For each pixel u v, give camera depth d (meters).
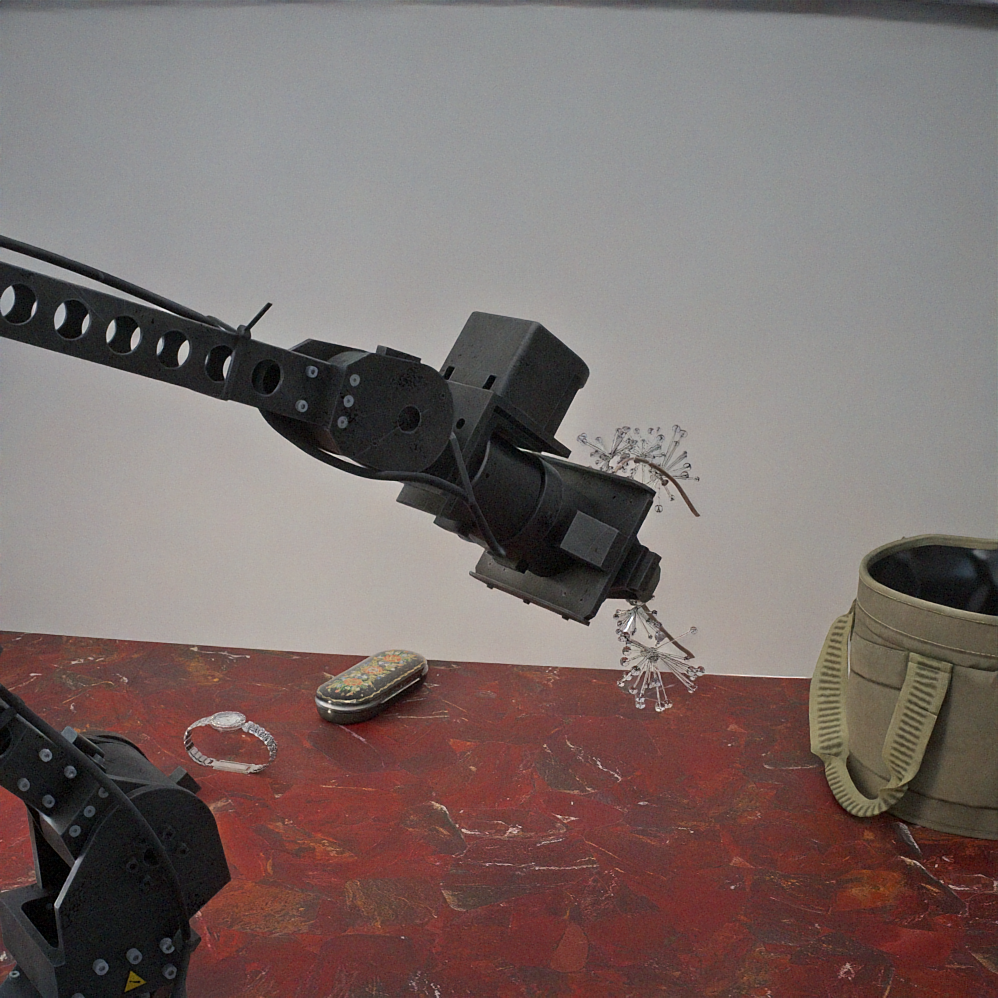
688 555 1.421
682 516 1.411
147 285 1.397
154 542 1.469
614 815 1.134
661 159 1.321
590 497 0.832
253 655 1.471
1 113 1.362
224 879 0.690
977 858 1.059
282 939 0.935
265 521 1.451
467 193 1.346
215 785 1.165
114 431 1.440
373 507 1.437
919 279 1.328
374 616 1.468
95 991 0.653
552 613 1.450
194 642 1.495
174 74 1.338
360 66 1.322
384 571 1.454
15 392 1.439
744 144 1.310
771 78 1.291
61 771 0.643
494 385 0.753
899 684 1.109
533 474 0.786
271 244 1.375
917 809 1.114
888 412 1.365
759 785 1.192
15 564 1.491
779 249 1.333
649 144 1.318
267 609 1.477
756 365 1.365
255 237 1.375
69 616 1.501
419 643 1.472
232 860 1.040
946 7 1.257
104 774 0.618
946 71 1.273
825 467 1.385
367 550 1.450
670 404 1.382
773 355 1.361
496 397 0.748
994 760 1.068
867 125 1.294
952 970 0.903
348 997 0.870
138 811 0.623
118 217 1.381
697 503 1.406
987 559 1.271
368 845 1.073
